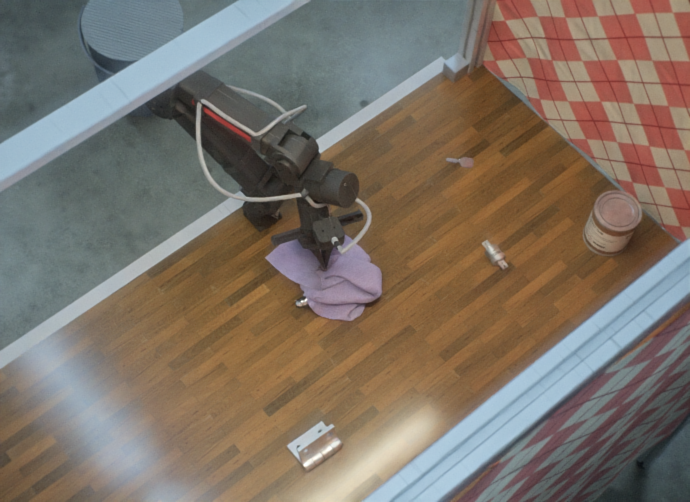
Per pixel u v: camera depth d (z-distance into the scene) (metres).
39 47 3.413
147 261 2.209
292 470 2.023
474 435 0.994
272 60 3.413
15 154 1.084
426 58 3.432
